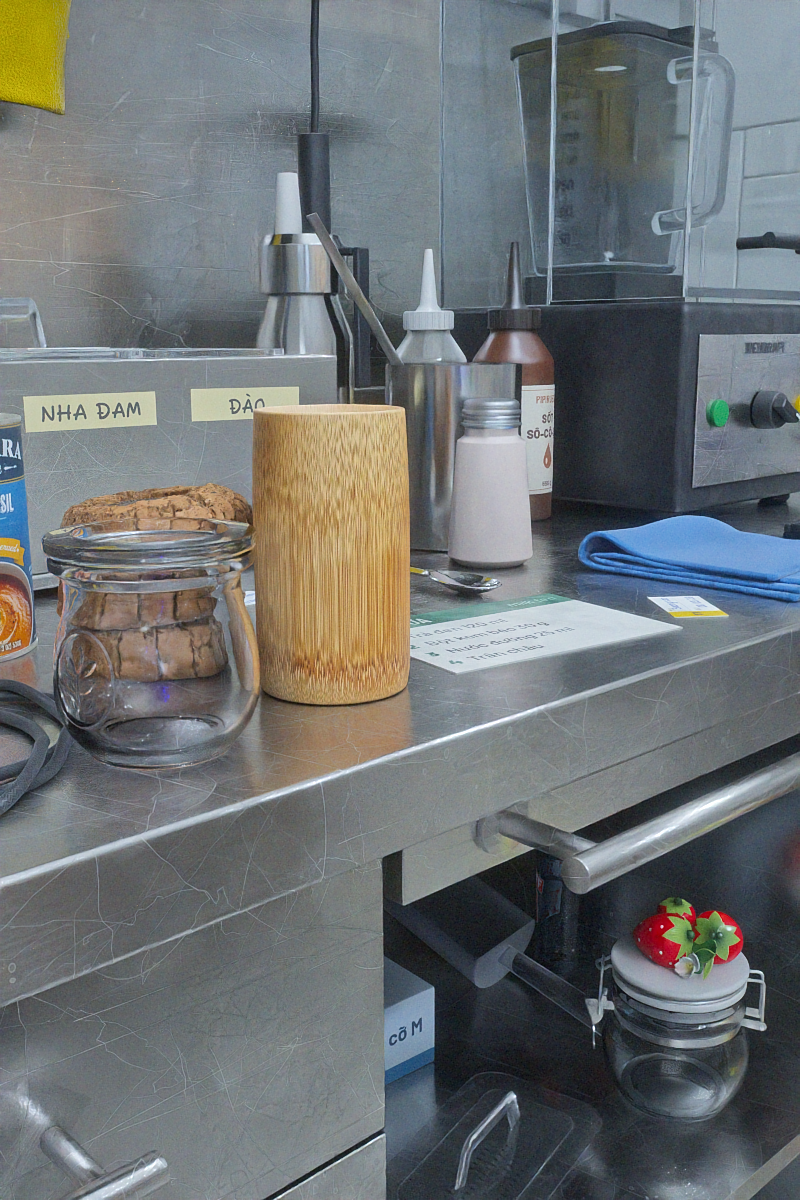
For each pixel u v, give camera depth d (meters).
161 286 1.049
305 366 0.797
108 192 1.002
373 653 0.491
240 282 1.104
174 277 1.057
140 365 0.714
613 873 0.494
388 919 1.169
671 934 0.851
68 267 0.988
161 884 0.373
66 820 0.377
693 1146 0.839
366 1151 0.519
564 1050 0.952
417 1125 0.863
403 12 1.183
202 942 0.439
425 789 0.449
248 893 0.398
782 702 0.708
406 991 0.919
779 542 0.811
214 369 0.749
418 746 0.444
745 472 0.998
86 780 0.411
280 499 0.478
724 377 0.954
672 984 0.840
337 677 0.488
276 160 1.110
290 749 0.441
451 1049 0.955
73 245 0.988
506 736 0.476
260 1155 0.476
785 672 0.623
